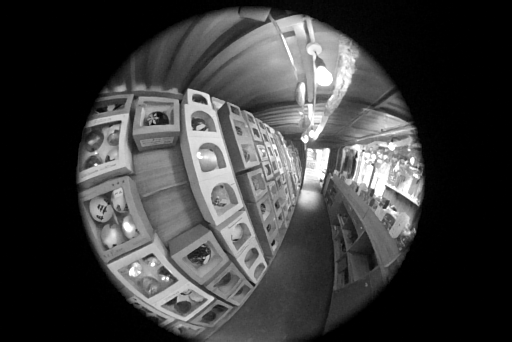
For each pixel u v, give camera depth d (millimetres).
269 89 521
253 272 342
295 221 1929
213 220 274
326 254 945
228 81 411
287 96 580
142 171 180
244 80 405
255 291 621
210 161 317
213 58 173
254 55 195
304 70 249
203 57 164
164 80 204
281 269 912
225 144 443
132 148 146
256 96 625
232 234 339
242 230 388
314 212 2150
